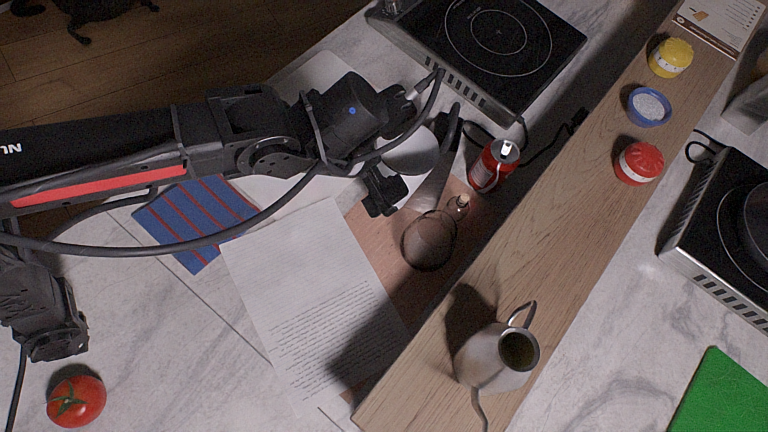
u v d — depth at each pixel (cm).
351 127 46.7
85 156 37.0
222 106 42.0
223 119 41.5
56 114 182.1
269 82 95.0
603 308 86.8
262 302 77.2
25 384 67.7
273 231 82.0
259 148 42.6
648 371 83.4
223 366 72.7
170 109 40.9
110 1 187.5
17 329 55.7
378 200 57.9
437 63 97.8
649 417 80.1
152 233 78.6
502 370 54.7
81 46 195.9
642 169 78.0
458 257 86.1
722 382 83.5
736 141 109.0
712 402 81.7
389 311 80.0
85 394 64.0
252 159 43.3
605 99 89.3
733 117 109.7
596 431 77.8
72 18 187.3
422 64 100.9
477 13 102.9
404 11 100.6
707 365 84.3
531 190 78.4
